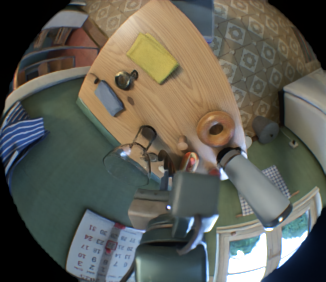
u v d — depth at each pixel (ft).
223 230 1.748
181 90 0.670
